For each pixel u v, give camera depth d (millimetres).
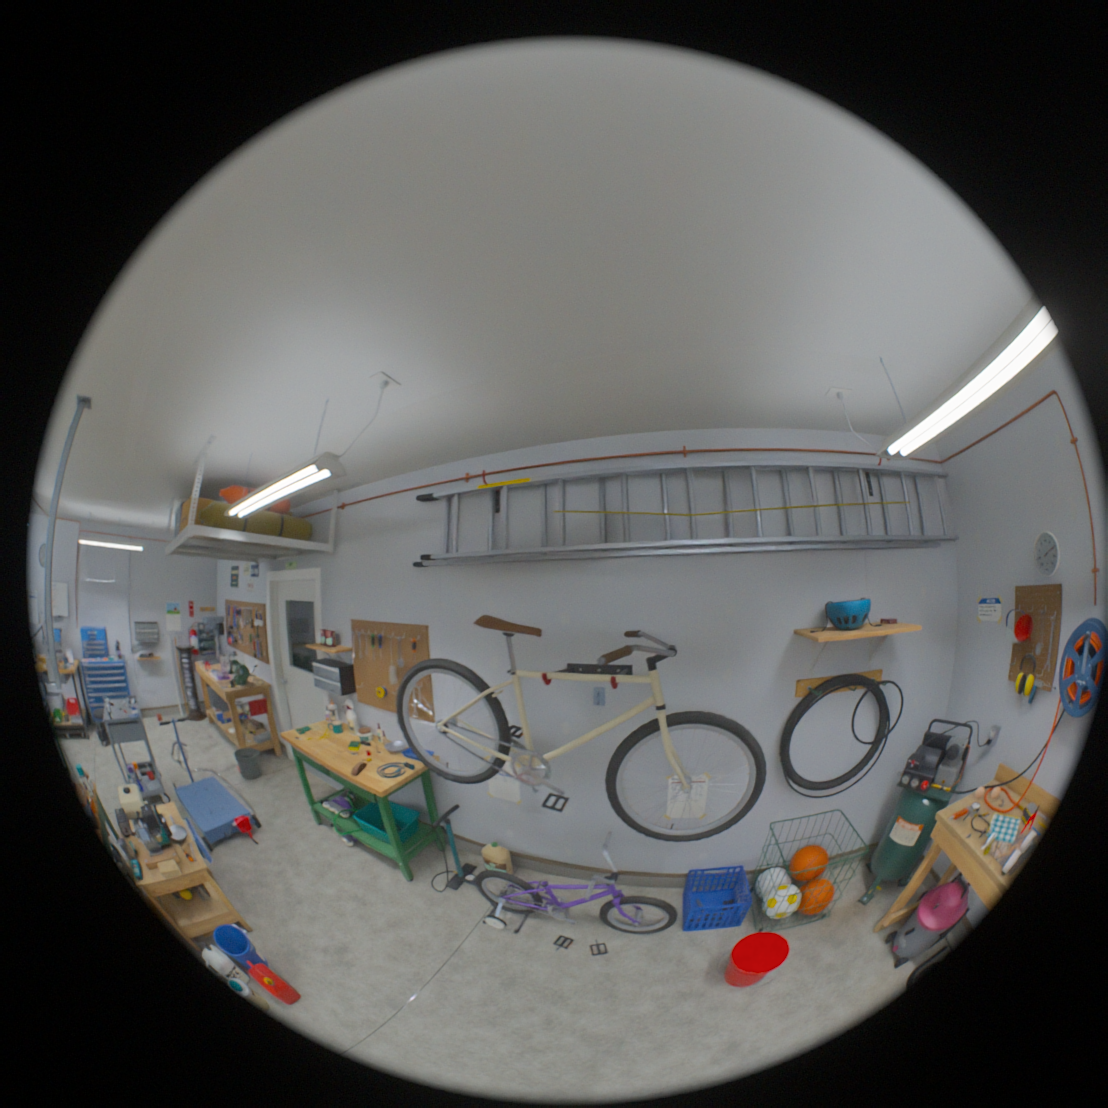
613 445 1669
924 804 676
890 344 596
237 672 2204
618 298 728
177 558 2570
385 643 1997
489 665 1794
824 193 199
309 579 2460
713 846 1364
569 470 1727
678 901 1245
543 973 747
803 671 1338
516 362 1036
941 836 391
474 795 1789
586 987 647
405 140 152
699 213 395
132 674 1483
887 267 310
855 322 583
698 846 1390
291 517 1862
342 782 1481
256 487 1801
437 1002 426
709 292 659
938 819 470
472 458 1905
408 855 1427
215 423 879
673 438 1583
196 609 2896
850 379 881
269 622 2566
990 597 738
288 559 2485
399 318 722
